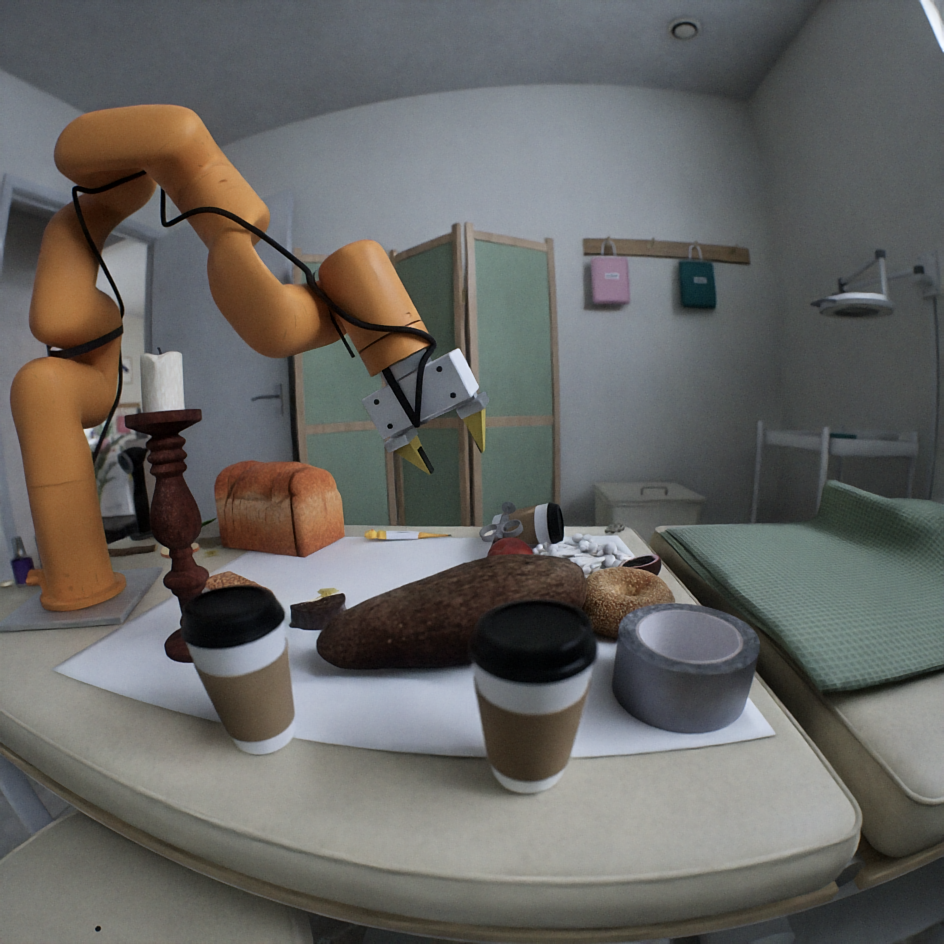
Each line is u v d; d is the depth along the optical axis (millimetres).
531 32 1217
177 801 193
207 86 1309
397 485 1937
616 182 1641
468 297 1532
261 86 1413
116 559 614
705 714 236
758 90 1296
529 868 166
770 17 844
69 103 1047
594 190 1665
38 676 273
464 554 641
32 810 333
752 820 164
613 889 153
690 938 337
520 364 1673
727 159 1525
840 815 147
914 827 129
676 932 158
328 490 687
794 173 1275
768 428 1753
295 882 177
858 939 236
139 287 4590
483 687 198
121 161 289
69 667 295
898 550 411
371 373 425
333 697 304
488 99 1628
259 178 1843
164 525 324
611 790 208
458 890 163
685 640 319
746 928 271
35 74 781
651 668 252
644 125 1554
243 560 622
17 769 334
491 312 1587
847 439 849
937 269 703
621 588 415
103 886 216
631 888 152
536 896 158
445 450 1719
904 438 963
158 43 945
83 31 710
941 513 376
